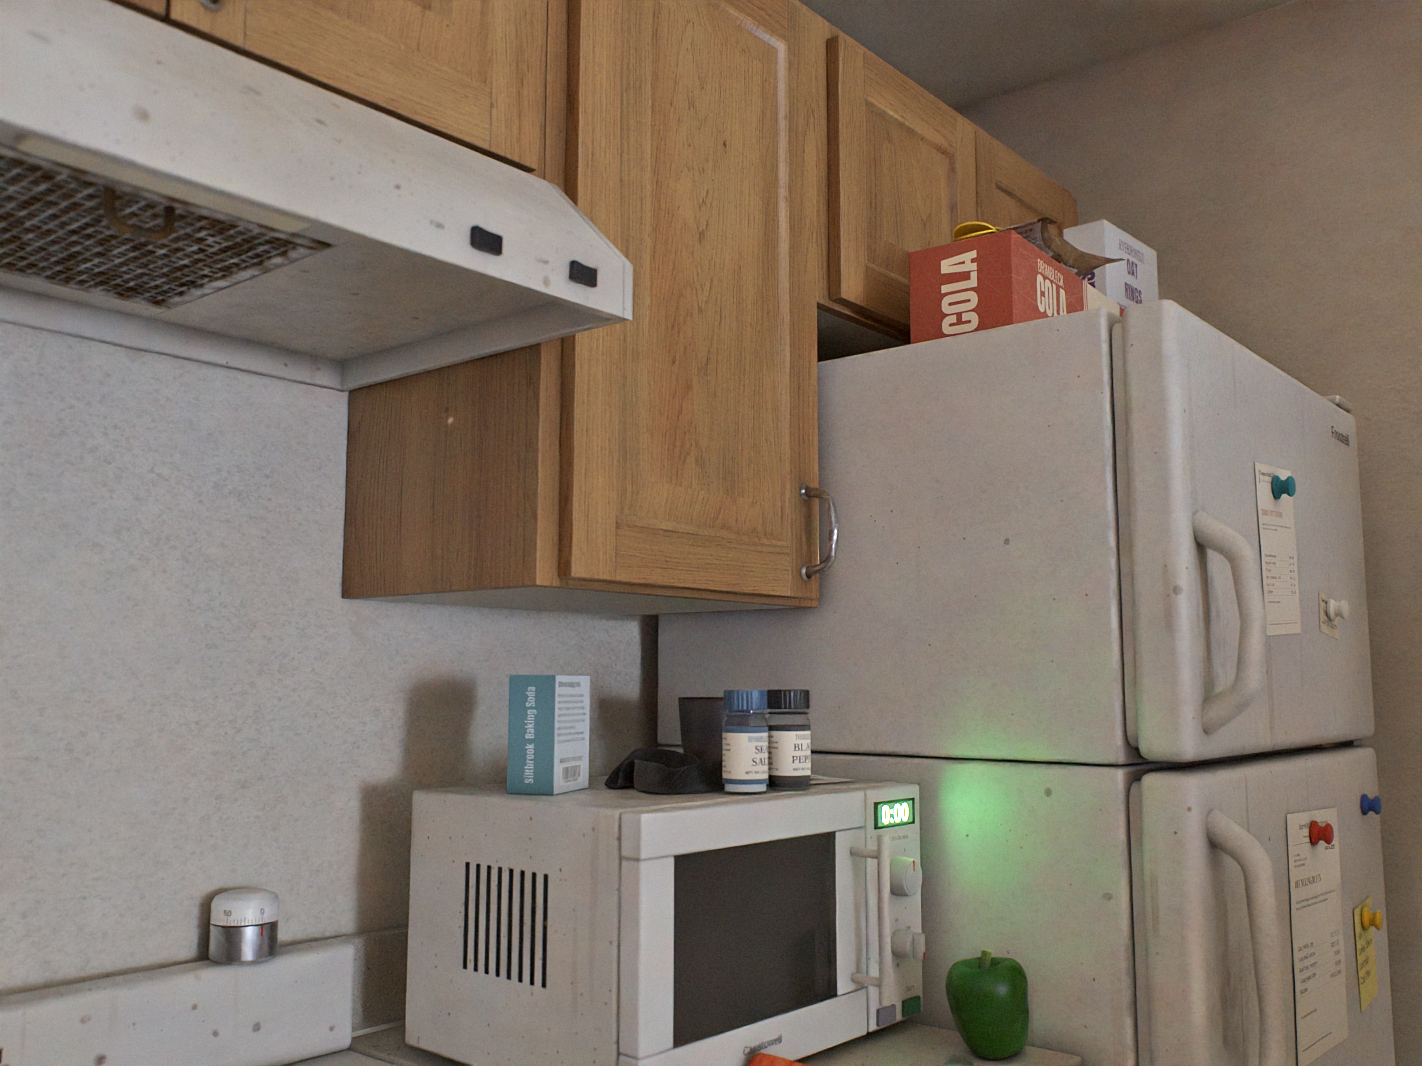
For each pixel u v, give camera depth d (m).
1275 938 1.201
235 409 1.293
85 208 0.930
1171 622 1.254
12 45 0.723
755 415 1.416
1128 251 1.907
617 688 1.689
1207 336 1.361
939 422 1.447
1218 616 1.318
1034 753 1.333
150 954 1.183
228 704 1.262
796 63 1.533
